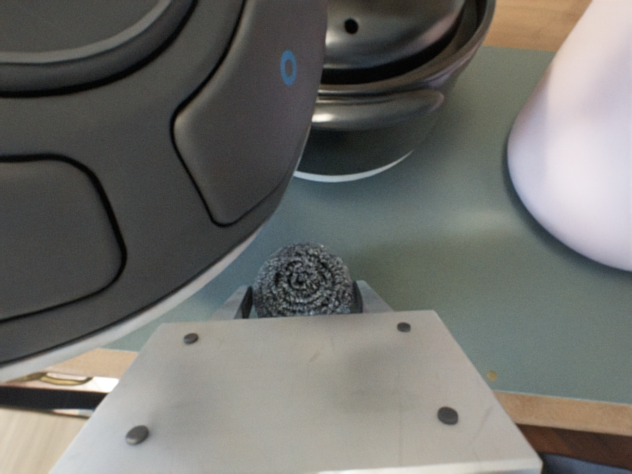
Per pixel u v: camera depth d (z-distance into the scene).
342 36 0.205
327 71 0.213
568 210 0.263
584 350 0.277
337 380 0.127
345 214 0.322
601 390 0.265
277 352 0.144
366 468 0.094
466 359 0.136
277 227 0.316
